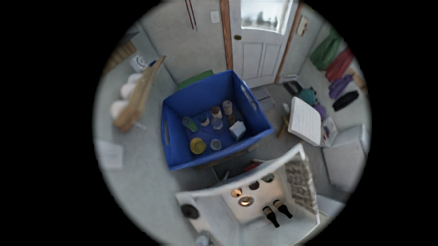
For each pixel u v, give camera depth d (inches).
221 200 15.34
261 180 19.22
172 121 19.21
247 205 16.32
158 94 15.80
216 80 19.50
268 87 57.57
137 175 4.43
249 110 19.61
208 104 26.41
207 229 5.51
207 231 5.21
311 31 14.50
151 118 11.79
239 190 14.94
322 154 35.51
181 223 5.06
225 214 11.72
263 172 9.43
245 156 41.81
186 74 29.29
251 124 22.17
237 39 21.15
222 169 39.82
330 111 35.11
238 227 10.60
